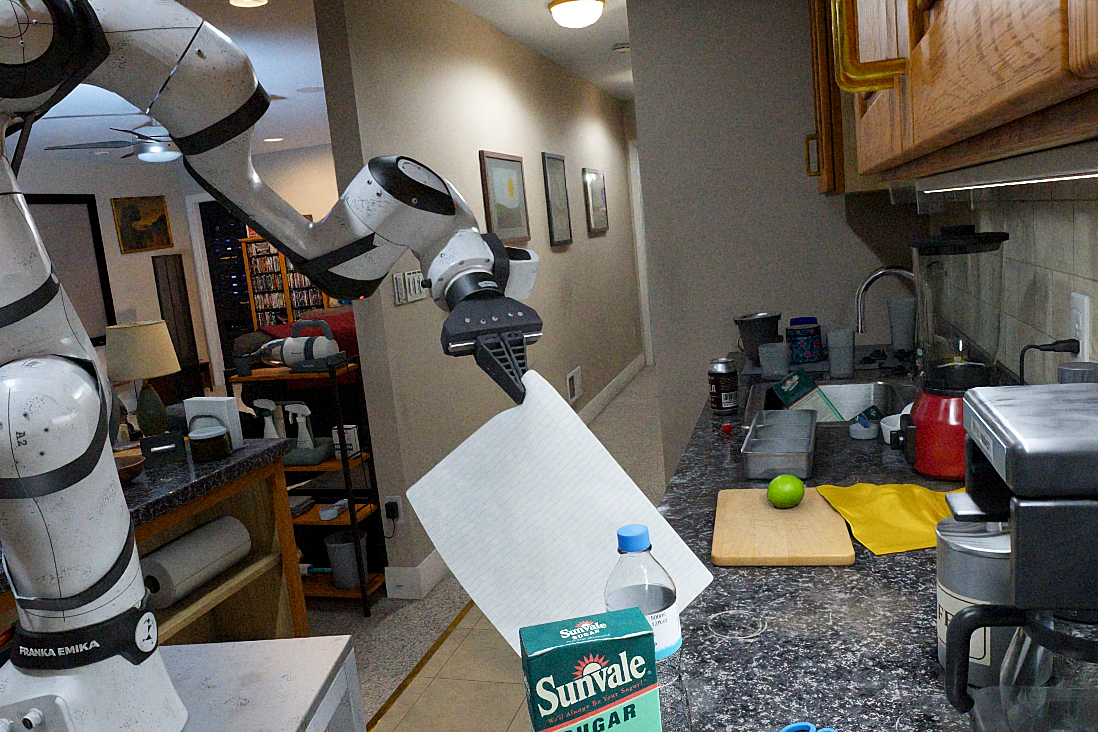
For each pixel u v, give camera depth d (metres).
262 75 5.011
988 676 0.750
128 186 8.393
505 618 0.877
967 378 1.291
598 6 4.046
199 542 1.952
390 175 0.911
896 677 0.791
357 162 3.013
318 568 3.337
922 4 0.437
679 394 2.837
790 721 0.741
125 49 0.757
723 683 0.813
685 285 2.766
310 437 3.171
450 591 3.297
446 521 0.886
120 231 8.245
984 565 0.735
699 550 1.145
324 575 3.348
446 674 2.663
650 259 2.782
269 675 0.915
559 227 5.371
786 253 2.658
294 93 5.684
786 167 2.612
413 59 3.448
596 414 6.083
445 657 2.774
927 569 1.013
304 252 0.942
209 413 2.025
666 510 1.316
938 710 0.732
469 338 0.900
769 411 1.685
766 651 0.864
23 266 0.714
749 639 0.893
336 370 3.035
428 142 3.553
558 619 0.882
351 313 4.222
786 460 1.393
